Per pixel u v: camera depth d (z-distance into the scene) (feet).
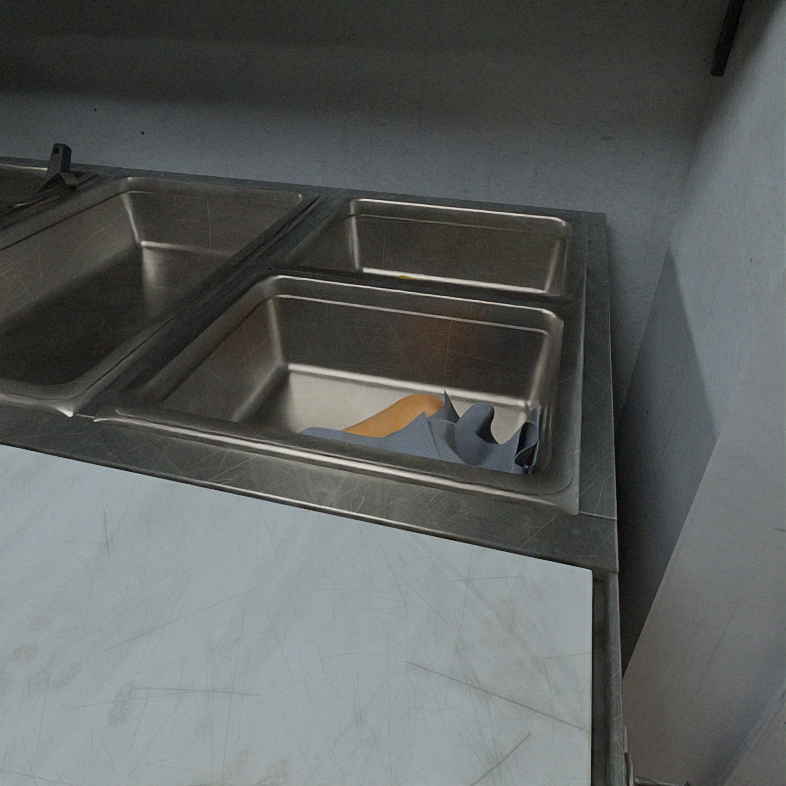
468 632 1.008
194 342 1.712
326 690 0.925
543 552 1.142
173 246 3.113
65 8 2.939
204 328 1.769
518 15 2.474
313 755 0.849
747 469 1.673
